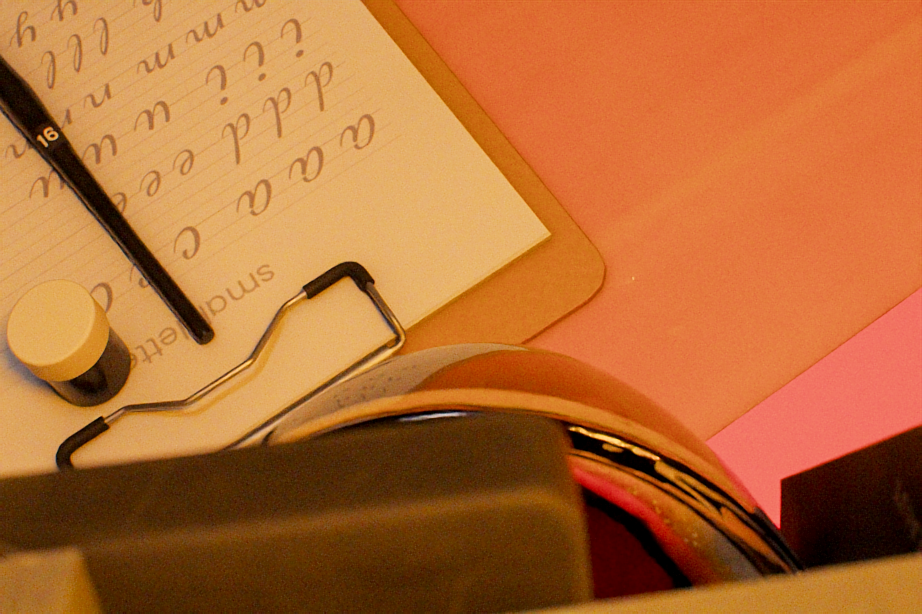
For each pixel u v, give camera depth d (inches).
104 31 21.66
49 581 2.74
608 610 2.79
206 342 18.76
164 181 20.16
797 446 16.99
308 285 18.74
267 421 18.03
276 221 19.51
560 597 2.95
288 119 20.26
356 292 18.79
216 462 3.00
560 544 2.88
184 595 2.89
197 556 2.84
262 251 19.33
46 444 18.58
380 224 19.20
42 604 2.68
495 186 19.16
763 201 18.62
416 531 2.84
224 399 18.42
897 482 4.82
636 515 6.20
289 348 18.59
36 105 20.68
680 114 19.44
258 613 2.92
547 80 20.07
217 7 21.46
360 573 2.88
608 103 19.72
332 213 19.41
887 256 17.96
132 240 19.43
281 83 20.58
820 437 16.99
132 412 18.57
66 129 20.91
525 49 20.38
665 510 6.16
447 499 2.82
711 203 18.74
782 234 18.36
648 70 19.86
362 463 2.94
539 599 2.95
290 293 18.96
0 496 2.98
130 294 19.40
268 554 2.84
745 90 19.44
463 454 2.93
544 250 18.70
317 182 19.68
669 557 6.23
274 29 21.06
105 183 20.33
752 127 19.16
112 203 19.81
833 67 19.37
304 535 2.82
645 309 18.22
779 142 18.98
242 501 2.88
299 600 2.91
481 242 18.81
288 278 19.07
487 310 18.45
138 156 20.44
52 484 3.00
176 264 19.48
